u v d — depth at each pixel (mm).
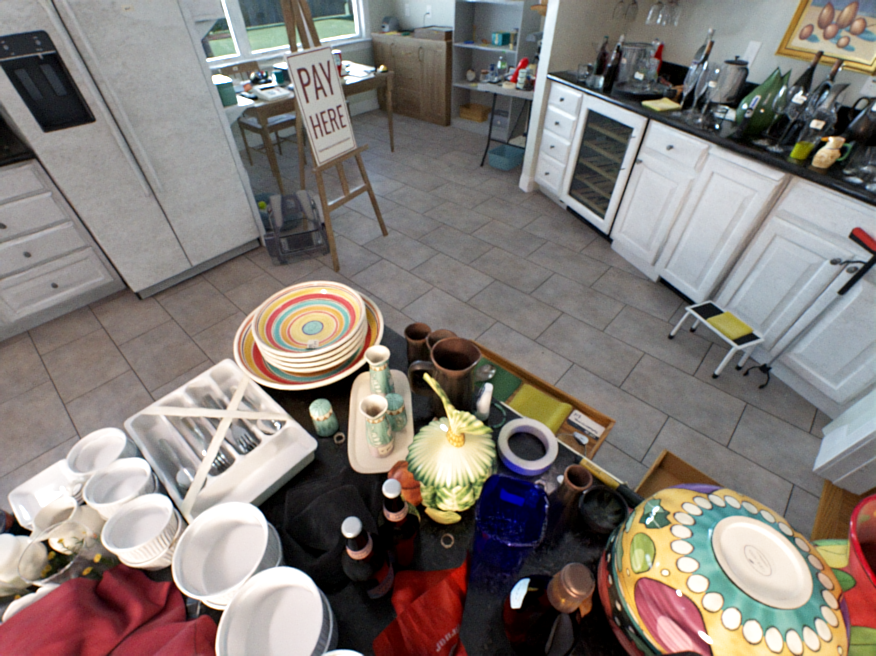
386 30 4848
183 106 2178
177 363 2173
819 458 1664
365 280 2667
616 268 2702
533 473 704
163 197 2323
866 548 479
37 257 2197
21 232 2101
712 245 2066
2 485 1692
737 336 1896
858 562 393
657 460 941
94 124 1952
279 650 487
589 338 2234
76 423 1908
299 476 719
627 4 2768
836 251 1600
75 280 2376
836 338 1676
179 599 583
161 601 575
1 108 1917
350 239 3043
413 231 3104
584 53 2897
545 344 2209
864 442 1462
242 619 488
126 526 608
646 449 1741
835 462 1568
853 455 1507
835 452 1574
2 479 1712
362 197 3548
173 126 2190
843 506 1546
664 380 2010
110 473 654
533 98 3171
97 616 515
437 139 4567
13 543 573
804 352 1803
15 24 1625
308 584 490
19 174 1991
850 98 1846
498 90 3330
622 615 468
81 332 2372
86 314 2490
